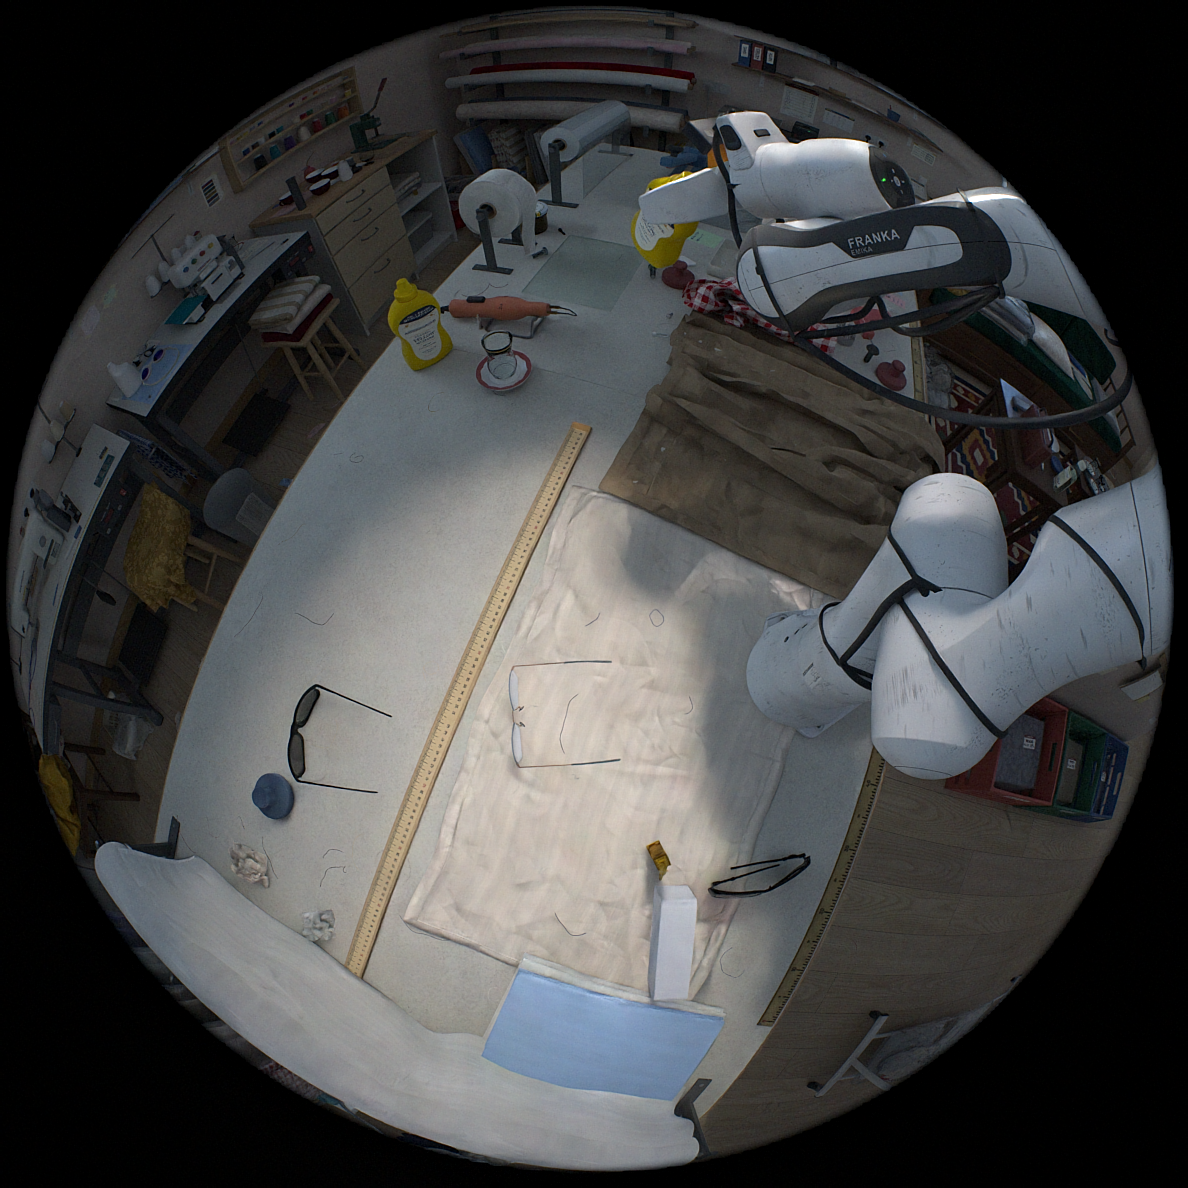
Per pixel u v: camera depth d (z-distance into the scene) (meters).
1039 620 0.193
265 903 0.518
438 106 1.835
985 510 0.281
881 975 1.140
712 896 0.516
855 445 0.733
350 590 0.674
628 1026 0.432
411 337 0.726
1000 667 0.217
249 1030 0.244
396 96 1.488
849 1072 0.955
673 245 0.551
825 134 1.556
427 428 0.762
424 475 0.732
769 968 0.498
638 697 0.624
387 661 0.641
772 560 0.676
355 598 0.670
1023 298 0.178
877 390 0.275
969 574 0.267
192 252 0.943
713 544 0.689
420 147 1.637
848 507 0.677
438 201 2.005
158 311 1.154
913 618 0.286
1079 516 0.172
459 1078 0.336
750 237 0.310
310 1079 0.225
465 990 0.494
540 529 0.690
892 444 0.712
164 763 1.392
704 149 0.349
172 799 0.559
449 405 0.776
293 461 1.807
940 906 1.210
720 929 0.521
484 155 2.290
